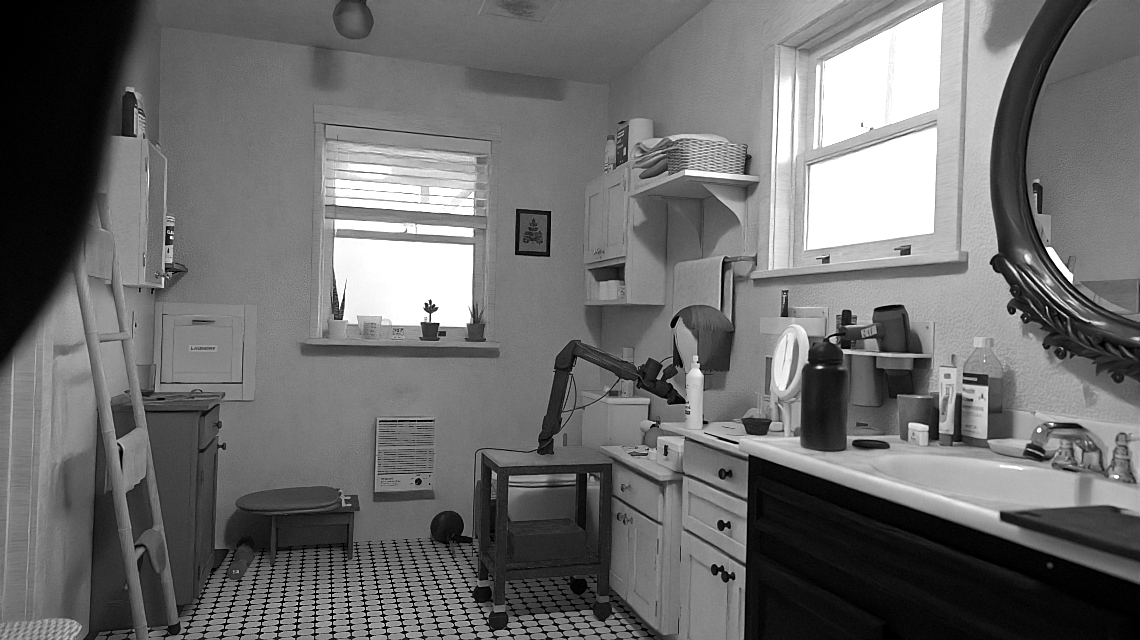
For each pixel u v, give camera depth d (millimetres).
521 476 3500
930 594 1193
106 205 2685
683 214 3169
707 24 3205
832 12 2412
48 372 2223
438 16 3414
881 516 1317
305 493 3696
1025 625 1031
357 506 3661
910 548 1226
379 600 3139
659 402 3551
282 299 3820
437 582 3367
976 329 1848
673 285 3222
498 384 4145
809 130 2694
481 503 3129
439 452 4054
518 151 4167
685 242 3340
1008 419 1730
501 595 2864
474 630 2862
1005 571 1065
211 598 3124
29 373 2167
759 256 2736
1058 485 1435
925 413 1763
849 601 1390
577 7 3270
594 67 4025
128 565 2344
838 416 1589
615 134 4193
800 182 2668
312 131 3856
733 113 2977
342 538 3914
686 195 3110
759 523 1640
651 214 3493
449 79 4055
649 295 3493
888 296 2134
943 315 1946
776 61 2682
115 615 2798
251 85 3772
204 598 3122
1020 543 1034
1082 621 960
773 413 2400
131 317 3225
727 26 3044
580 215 4274
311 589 3246
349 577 3404
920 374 2014
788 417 1996
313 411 3867
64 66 235
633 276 3469
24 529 2167
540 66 4034
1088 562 943
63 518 2456
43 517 2225
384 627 2869
